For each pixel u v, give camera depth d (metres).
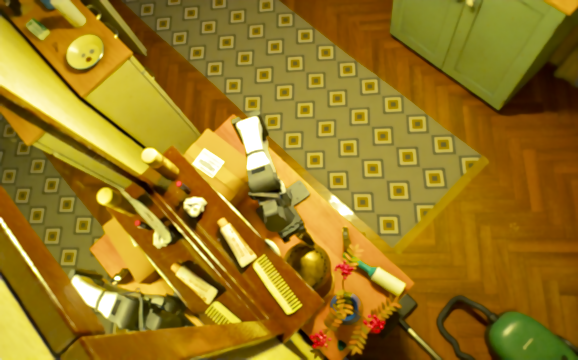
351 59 2.635
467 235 2.231
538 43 1.769
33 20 1.779
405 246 2.265
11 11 1.847
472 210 2.263
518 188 2.258
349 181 2.410
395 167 2.391
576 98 2.345
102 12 2.511
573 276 2.096
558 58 2.331
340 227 1.529
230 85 2.716
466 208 2.271
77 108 1.489
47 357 0.329
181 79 2.797
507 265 2.158
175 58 2.853
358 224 2.339
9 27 1.757
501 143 2.340
